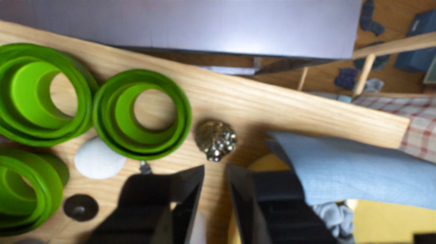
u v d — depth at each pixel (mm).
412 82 1295
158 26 339
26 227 235
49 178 222
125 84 201
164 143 224
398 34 1203
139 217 56
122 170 288
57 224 296
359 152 184
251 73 1012
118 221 54
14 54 192
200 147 234
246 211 99
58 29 322
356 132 322
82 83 192
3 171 244
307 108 301
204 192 314
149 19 335
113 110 217
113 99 206
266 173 70
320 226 51
